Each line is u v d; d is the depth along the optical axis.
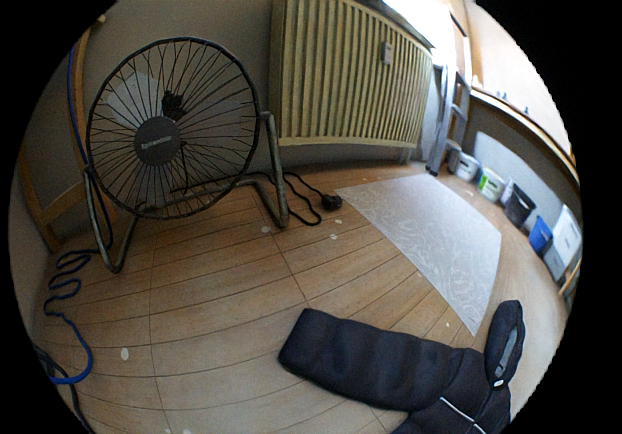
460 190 0.779
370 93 0.485
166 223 0.421
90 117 0.120
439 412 0.098
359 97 0.492
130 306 0.231
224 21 0.243
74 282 0.206
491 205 0.726
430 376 0.155
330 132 0.543
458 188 0.797
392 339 0.218
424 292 0.301
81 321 0.149
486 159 0.921
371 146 0.826
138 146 0.194
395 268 0.350
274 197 0.531
